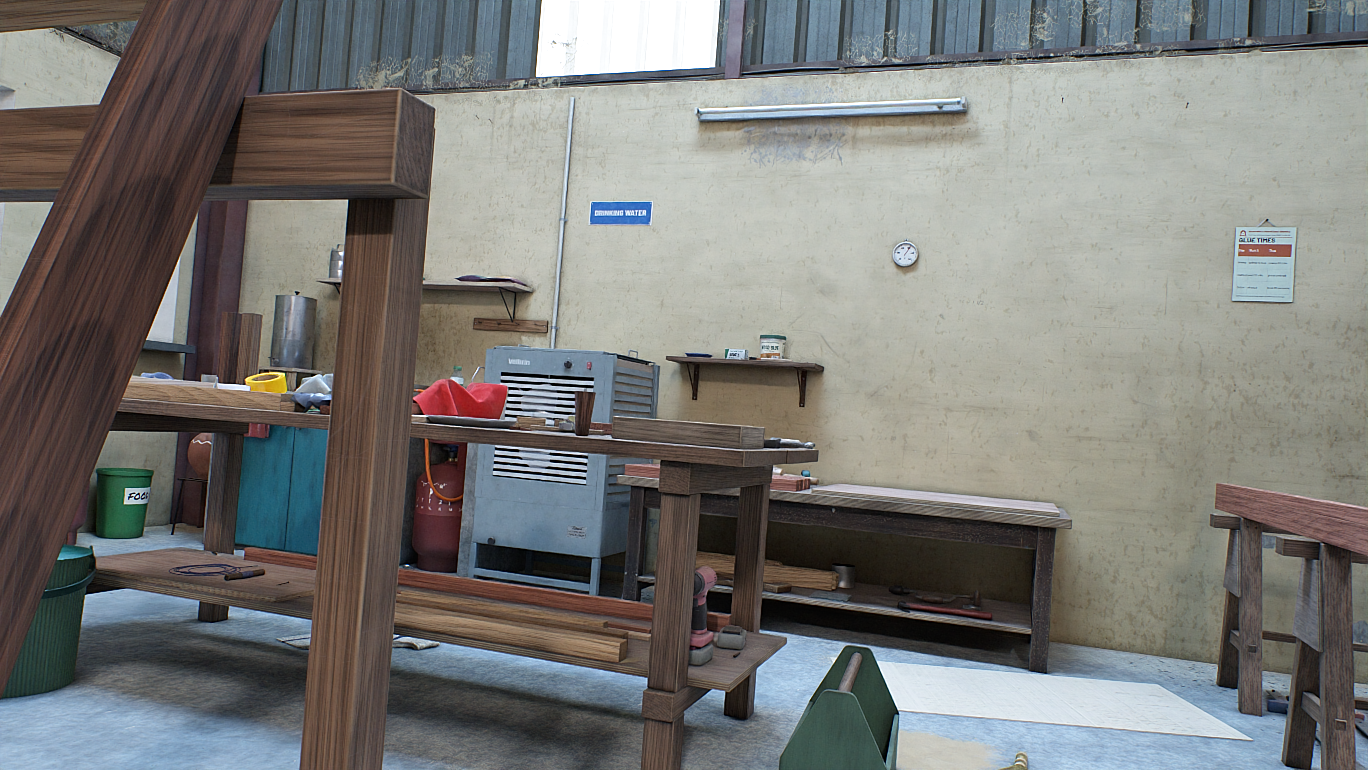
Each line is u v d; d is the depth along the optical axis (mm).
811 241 4462
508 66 5169
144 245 658
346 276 748
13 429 580
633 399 4349
